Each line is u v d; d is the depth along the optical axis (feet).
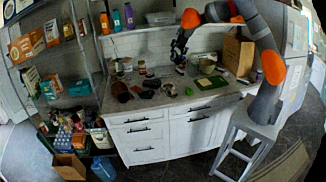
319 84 5.679
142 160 4.863
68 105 5.651
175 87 4.113
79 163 4.775
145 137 4.220
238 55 3.847
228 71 4.527
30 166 4.792
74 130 5.271
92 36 4.460
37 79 4.034
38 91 4.021
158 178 4.721
